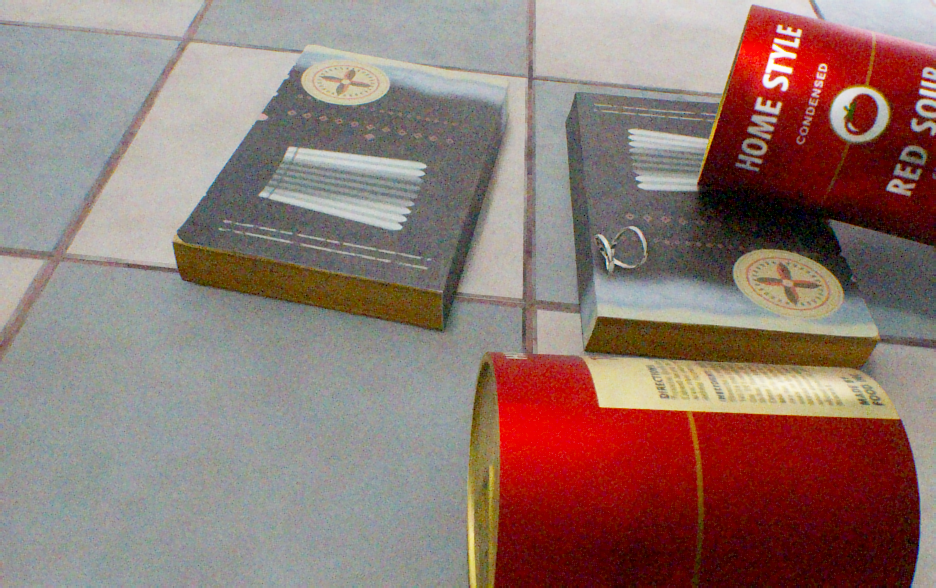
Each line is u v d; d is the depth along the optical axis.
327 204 0.404
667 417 0.246
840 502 0.241
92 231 0.409
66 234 0.407
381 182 0.420
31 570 0.286
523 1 0.625
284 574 0.293
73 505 0.305
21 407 0.333
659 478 0.237
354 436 0.336
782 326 0.370
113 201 0.426
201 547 0.298
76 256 0.396
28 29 0.538
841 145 0.376
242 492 0.314
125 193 0.431
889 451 0.247
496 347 0.376
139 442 0.326
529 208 0.452
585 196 0.427
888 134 0.370
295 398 0.347
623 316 0.367
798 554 0.239
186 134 0.471
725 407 0.251
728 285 0.386
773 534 0.238
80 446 0.323
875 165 0.375
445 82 0.492
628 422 0.244
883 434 0.250
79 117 0.474
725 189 0.416
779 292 0.386
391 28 0.579
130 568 0.290
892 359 0.392
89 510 0.304
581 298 0.399
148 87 0.502
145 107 0.489
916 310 0.418
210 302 0.382
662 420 0.245
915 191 0.376
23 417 0.330
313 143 0.439
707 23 0.623
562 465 0.236
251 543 0.300
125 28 0.548
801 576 0.240
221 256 0.377
